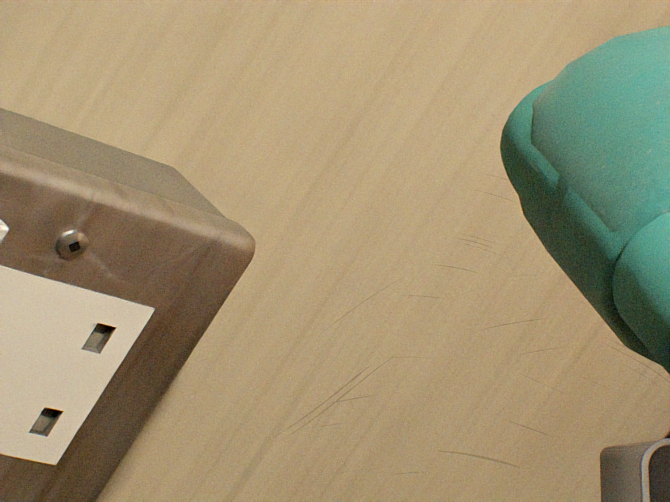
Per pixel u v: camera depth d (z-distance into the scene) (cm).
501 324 46.7
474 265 45.0
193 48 37.6
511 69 42.2
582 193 12.7
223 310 41.8
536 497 51.2
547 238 13.4
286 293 42.5
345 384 45.1
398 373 45.8
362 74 40.1
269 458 45.2
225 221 35.9
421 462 48.0
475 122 42.5
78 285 34.2
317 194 41.3
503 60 41.9
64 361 35.0
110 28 36.4
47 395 35.3
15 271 33.3
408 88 41.0
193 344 36.5
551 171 13.2
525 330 47.2
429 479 48.5
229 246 35.5
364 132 41.0
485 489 49.9
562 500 51.9
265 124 39.6
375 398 45.9
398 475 47.9
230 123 39.1
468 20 40.8
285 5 38.1
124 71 37.1
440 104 41.7
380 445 46.9
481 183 43.6
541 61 42.5
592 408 50.3
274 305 42.5
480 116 42.5
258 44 38.3
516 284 46.1
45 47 35.9
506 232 44.9
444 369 46.5
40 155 33.9
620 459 36.8
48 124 36.5
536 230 13.7
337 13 38.9
